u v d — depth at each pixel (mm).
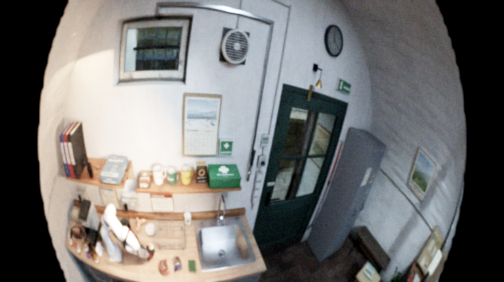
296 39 1287
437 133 806
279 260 2326
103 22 609
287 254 2436
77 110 699
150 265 982
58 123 467
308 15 1232
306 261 2345
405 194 1664
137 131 1068
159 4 782
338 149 2068
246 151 1517
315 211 2424
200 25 990
